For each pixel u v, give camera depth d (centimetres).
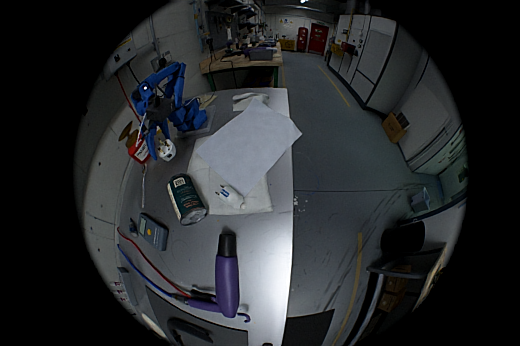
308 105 182.8
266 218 25.0
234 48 115.3
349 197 116.9
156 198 25.6
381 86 128.9
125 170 29.0
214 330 9.5
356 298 62.5
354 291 68.3
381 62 90.3
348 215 108.6
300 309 66.2
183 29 25.6
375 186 121.8
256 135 34.4
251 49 72.8
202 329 8.7
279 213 25.5
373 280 69.6
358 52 135.1
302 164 133.5
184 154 32.0
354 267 83.0
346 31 122.3
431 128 62.3
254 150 32.1
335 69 265.9
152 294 10.6
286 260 21.1
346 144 148.4
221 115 39.0
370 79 140.7
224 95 45.5
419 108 79.4
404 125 125.1
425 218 49.8
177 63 15.6
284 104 41.5
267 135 34.4
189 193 21.3
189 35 35.6
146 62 19.8
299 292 76.6
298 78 236.8
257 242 22.8
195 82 72.6
